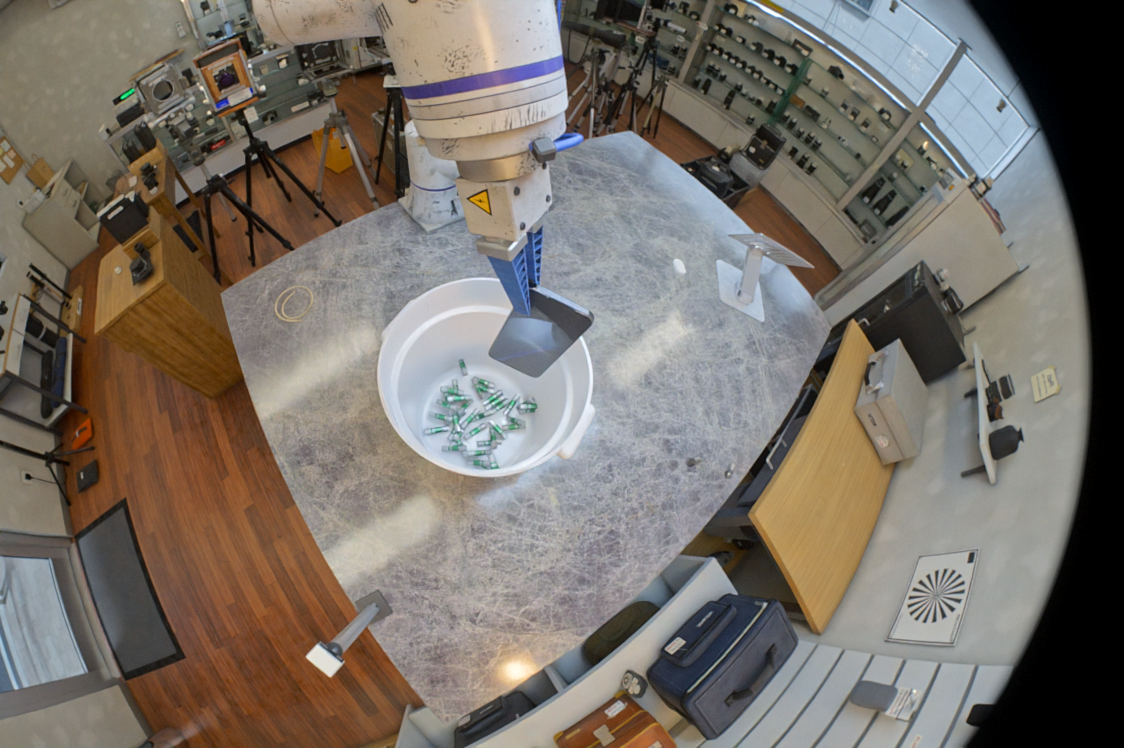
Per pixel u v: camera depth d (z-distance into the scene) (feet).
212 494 4.517
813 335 3.001
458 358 2.531
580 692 2.243
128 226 2.863
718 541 3.868
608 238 3.336
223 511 4.429
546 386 2.199
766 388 2.702
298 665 3.583
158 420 4.933
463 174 0.693
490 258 0.888
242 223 6.844
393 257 3.139
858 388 2.652
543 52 0.423
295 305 2.916
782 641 1.658
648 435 2.518
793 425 2.824
